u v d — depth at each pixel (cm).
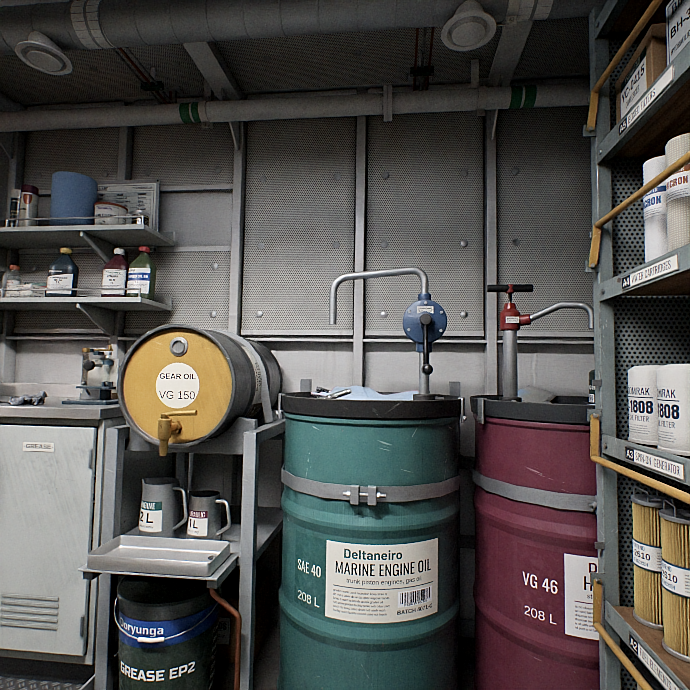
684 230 86.2
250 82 200.4
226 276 207.6
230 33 138.4
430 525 129.4
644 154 111.3
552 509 123.6
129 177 215.3
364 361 201.4
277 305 204.2
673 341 110.9
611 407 110.0
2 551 150.6
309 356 204.2
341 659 124.7
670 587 89.1
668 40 89.7
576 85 170.5
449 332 195.0
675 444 86.6
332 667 125.4
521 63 185.4
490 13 129.3
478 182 197.8
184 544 140.9
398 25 134.3
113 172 217.0
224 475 197.9
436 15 130.5
